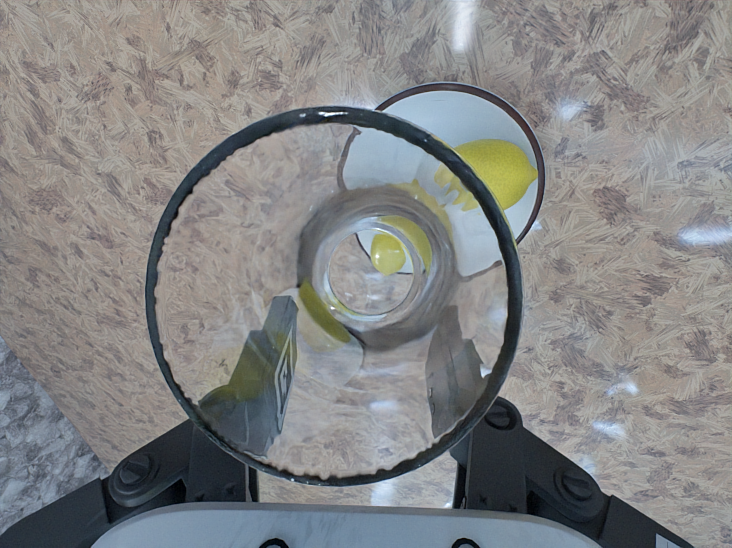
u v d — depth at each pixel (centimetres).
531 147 25.0
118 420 72.6
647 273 30.2
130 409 68.5
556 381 39.0
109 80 32.7
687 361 33.8
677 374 34.8
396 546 6.2
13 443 69.0
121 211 41.1
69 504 7.9
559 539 6.5
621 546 7.6
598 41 22.9
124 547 6.1
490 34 24.1
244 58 28.8
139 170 37.3
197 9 27.7
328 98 28.8
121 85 32.6
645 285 30.8
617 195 27.5
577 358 36.7
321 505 7.1
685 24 21.5
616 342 34.5
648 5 21.5
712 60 22.1
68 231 45.2
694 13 21.2
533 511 9.1
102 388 66.6
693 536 47.7
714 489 42.0
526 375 39.6
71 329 57.9
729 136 23.9
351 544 6.2
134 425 72.0
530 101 25.6
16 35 32.5
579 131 25.8
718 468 40.1
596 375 37.2
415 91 24.7
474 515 6.8
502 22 23.6
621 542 7.7
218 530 6.4
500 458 8.3
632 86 23.7
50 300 54.8
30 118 37.1
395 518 6.6
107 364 61.2
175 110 32.7
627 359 35.3
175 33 29.0
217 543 6.2
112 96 33.5
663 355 34.1
